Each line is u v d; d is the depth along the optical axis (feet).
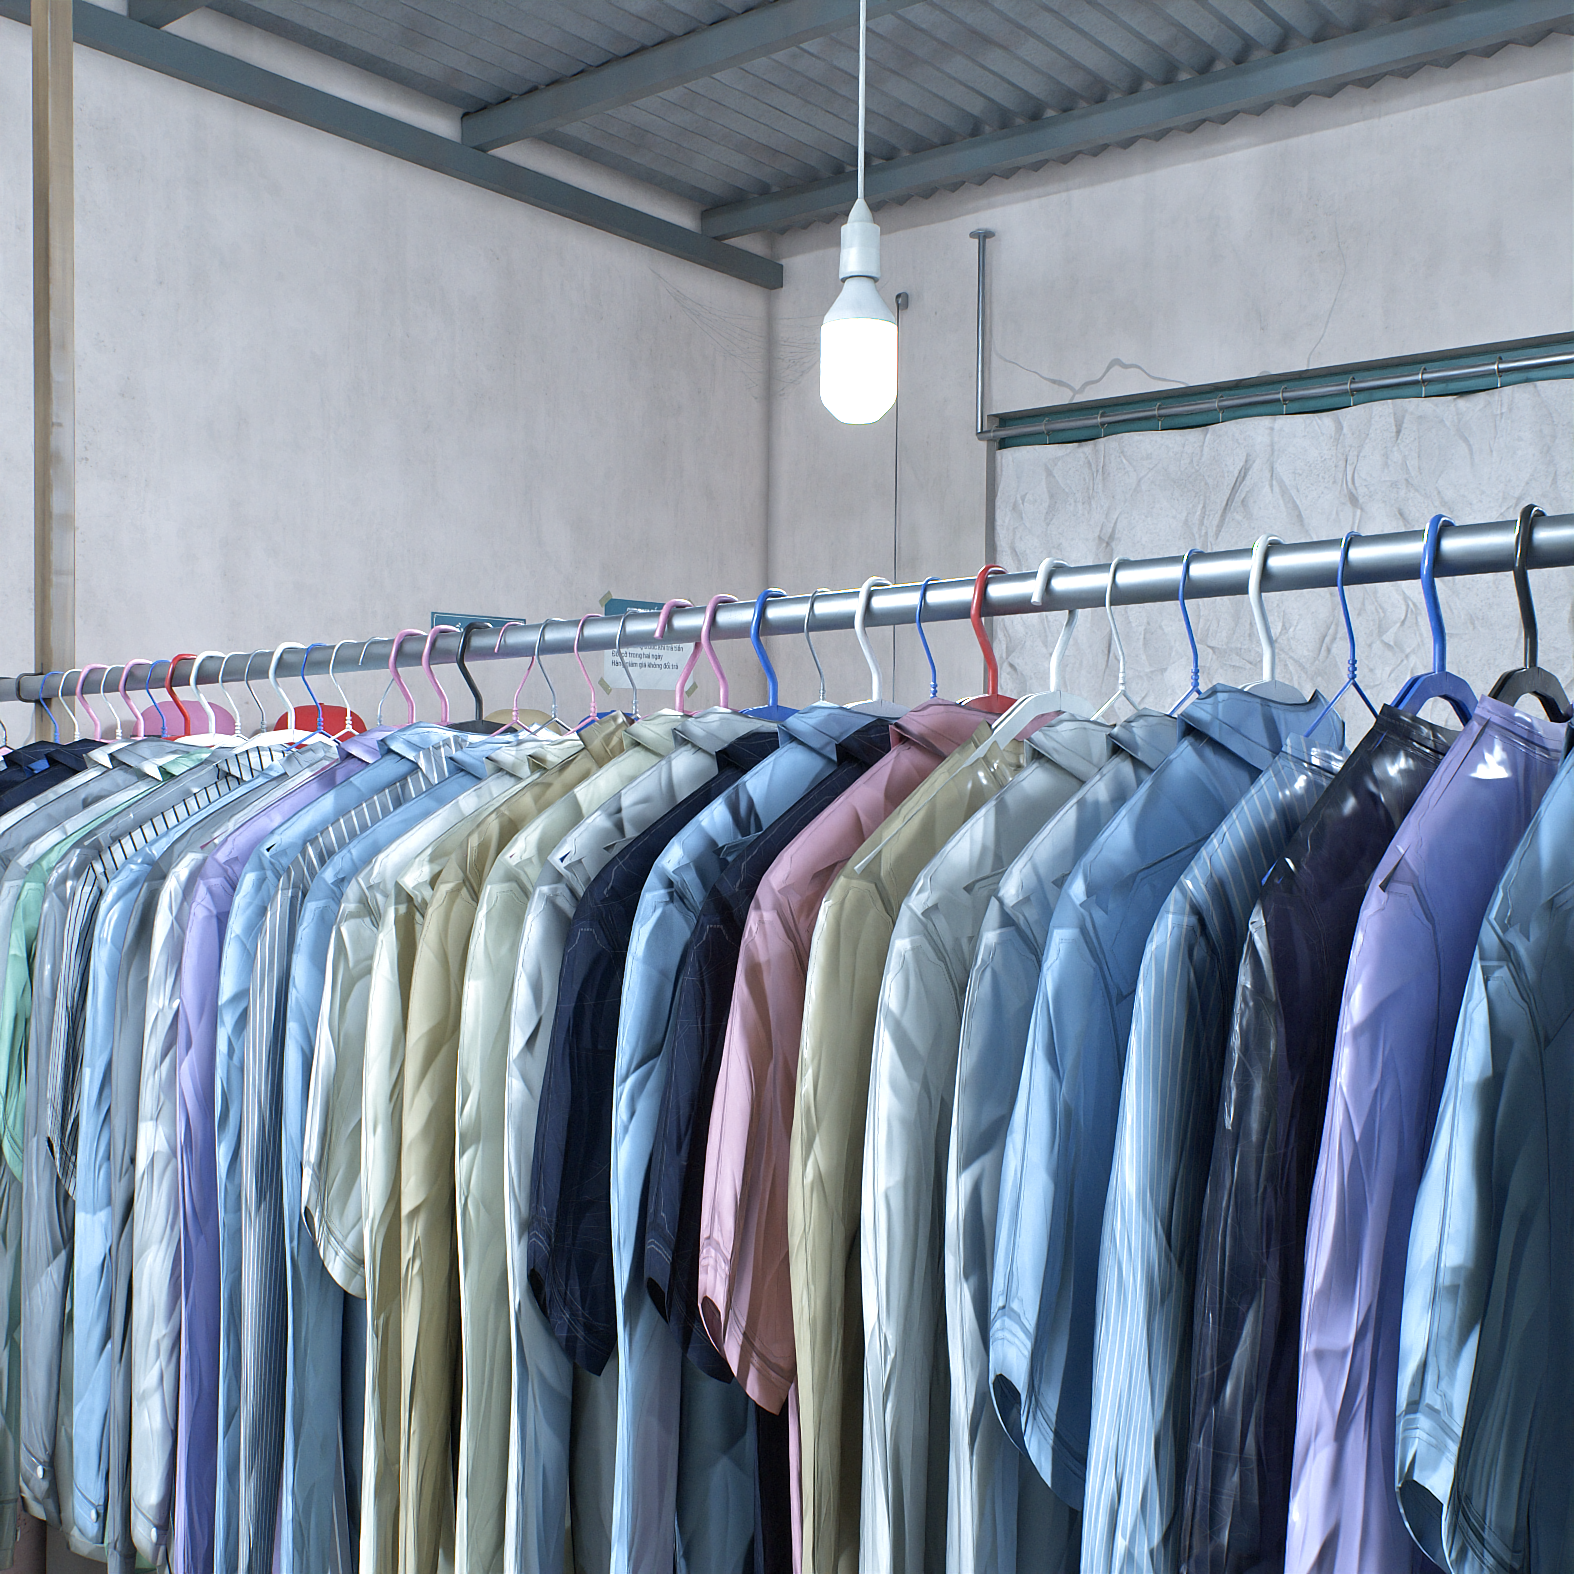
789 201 12.801
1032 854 2.786
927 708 3.352
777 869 3.013
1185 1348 2.466
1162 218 11.730
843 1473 3.021
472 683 4.630
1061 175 12.258
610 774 3.756
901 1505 2.723
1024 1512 2.835
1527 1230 2.196
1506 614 10.033
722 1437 3.351
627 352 12.859
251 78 10.210
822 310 13.748
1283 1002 2.362
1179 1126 2.452
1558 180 10.031
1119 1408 2.444
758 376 14.022
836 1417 2.853
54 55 6.361
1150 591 3.262
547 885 3.413
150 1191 4.270
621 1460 3.143
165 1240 4.260
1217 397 11.205
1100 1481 2.463
